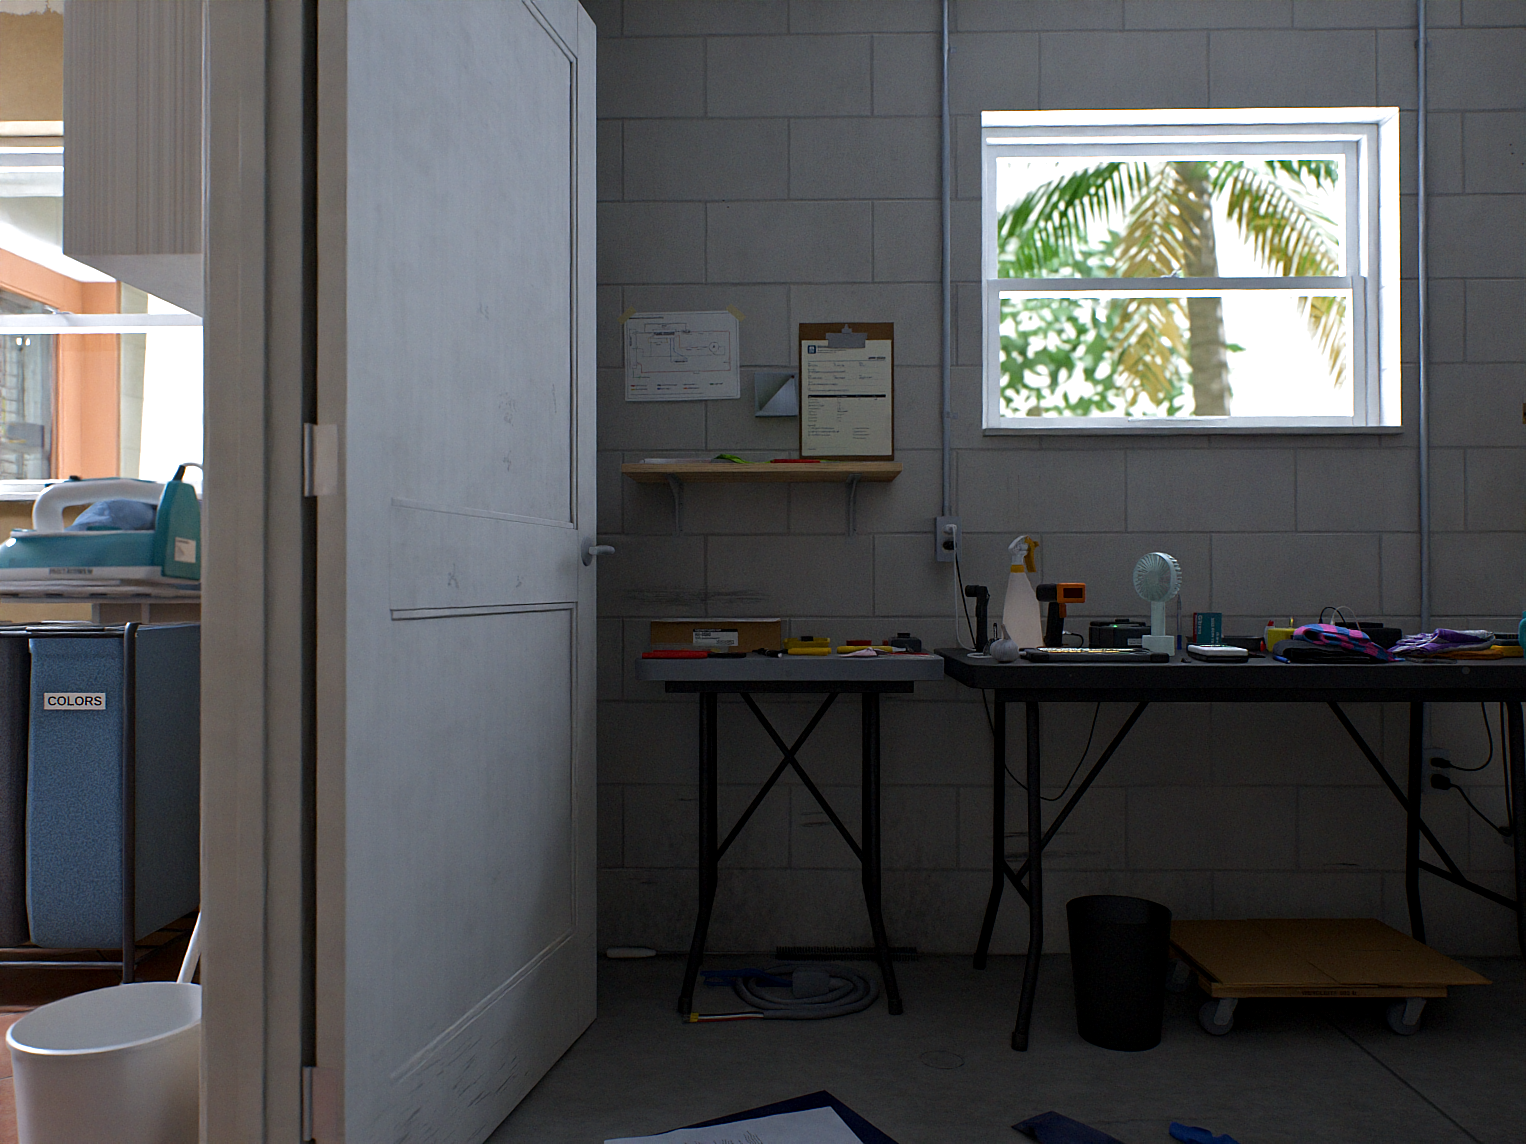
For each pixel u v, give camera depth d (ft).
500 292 6.155
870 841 7.816
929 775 8.951
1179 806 8.909
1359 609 8.894
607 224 9.042
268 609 4.635
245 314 4.609
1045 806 8.930
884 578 8.972
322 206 4.637
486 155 5.989
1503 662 7.093
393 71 5.054
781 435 8.999
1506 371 8.887
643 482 8.992
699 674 7.551
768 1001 7.771
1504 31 8.910
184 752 8.519
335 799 4.603
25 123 9.189
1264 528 8.914
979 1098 6.430
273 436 4.641
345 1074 4.588
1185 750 8.912
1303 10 8.944
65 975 8.480
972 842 8.940
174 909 8.398
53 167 9.609
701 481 8.912
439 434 5.466
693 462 8.288
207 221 4.671
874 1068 6.830
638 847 8.993
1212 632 7.944
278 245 4.647
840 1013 7.636
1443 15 8.921
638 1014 7.693
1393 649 7.632
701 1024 7.517
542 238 6.738
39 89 9.147
